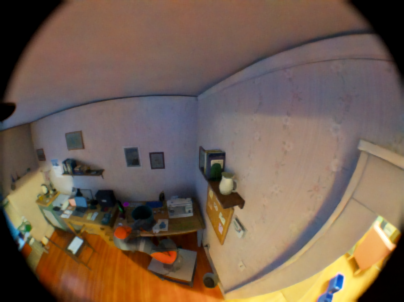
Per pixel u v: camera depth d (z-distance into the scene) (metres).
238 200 0.590
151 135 1.460
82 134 1.070
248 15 0.133
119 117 1.229
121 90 0.829
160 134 1.495
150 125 1.412
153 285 0.799
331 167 0.184
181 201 1.469
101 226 1.008
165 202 1.732
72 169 0.994
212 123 1.024
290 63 0.242
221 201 0.582
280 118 0.352
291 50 0.203
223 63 0.458
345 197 0.124
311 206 0.232
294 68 0.242
